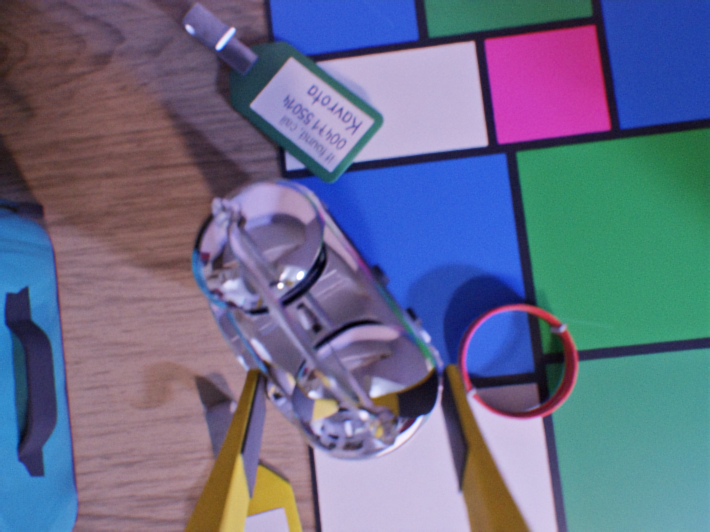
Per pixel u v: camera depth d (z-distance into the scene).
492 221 0.297
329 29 0.312
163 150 0.314
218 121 0.313
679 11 0.300
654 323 0.288
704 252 0.289
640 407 0.285
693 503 0.279
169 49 0.319
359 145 0.291
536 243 0.295
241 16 0.318
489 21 0.307
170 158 0.314
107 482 0.301
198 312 0.305
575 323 0.290
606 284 0.291
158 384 0.303
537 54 0.303
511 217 0.297
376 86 0.308
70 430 0.301
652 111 0.297
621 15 0.302
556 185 0.297
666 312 0.288
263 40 0.316
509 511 0.123
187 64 0.317
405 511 0.288
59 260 0.313
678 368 0.285
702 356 0.285
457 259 0.297
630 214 0.293
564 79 0.301
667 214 0.292
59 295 0.311
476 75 0.305
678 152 0.294
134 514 0.299
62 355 0.303
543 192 0.297
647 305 0.288
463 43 0.306
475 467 0.135
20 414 0.261
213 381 0.302
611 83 0.299
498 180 0.299
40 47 0.324
